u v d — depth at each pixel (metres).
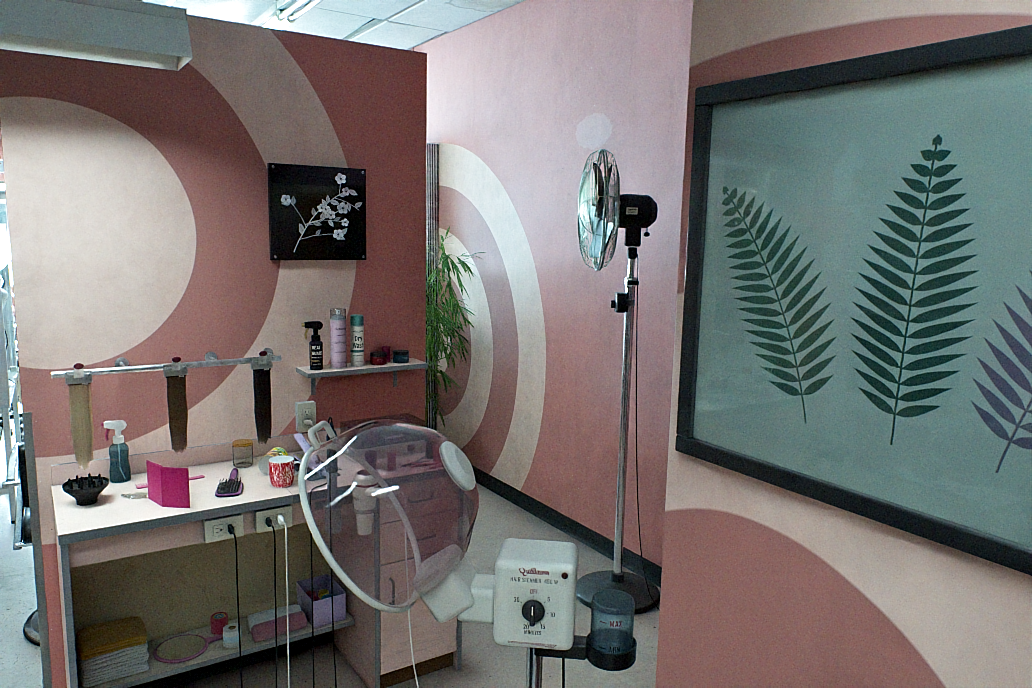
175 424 2.637
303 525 3.082
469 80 5.062
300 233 2.910
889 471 0.826
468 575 1.450
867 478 0.849
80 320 2.567
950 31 0.752
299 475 1.360
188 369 2.778
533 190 4.525
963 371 0.754
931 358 0.780
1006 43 0.694
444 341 5.058
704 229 1.023
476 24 4.943
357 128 3.001
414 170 3.159
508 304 4.837
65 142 2.473
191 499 2.481
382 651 2.852
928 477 0.791
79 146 2.496
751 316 0.968
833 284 0.868
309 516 1.304
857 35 0.833
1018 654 0.736
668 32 3.533
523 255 4.658
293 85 2.843
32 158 2.430
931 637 0.807
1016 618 0.735
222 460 2.877
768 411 0.956
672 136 3.554
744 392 0.986
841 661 0.900
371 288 3.127
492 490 5.134
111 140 2.544
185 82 2.642
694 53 1.030
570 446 4.380
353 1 4.541
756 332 0.964
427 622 2.945
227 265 2.803
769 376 0.951
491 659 3.132
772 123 0.923
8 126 2.384
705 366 1.040
